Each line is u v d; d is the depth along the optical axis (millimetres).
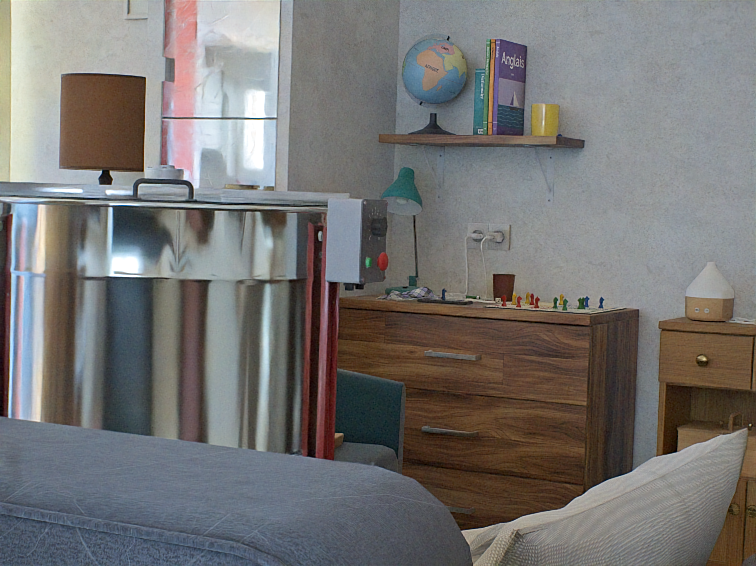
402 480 810
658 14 4347
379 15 4643
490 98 4390
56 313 2404
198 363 2399
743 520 3976
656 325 4382
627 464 4369
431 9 4703
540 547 938
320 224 2552
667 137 4347
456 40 4664
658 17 4348
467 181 4662
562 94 4500
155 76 4451
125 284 2375
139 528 750
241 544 722
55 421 2413
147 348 2381
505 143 4356
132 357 2381
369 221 2507
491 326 4184
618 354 4248
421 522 781
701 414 4282
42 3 5469
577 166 4484
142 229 2370
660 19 4345
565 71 4492
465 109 4657
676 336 4048
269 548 721
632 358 4353
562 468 4095
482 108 4461
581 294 4492
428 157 4725
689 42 4306
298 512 746
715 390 4260
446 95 4527
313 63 4323
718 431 4064
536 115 4371
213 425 2416
